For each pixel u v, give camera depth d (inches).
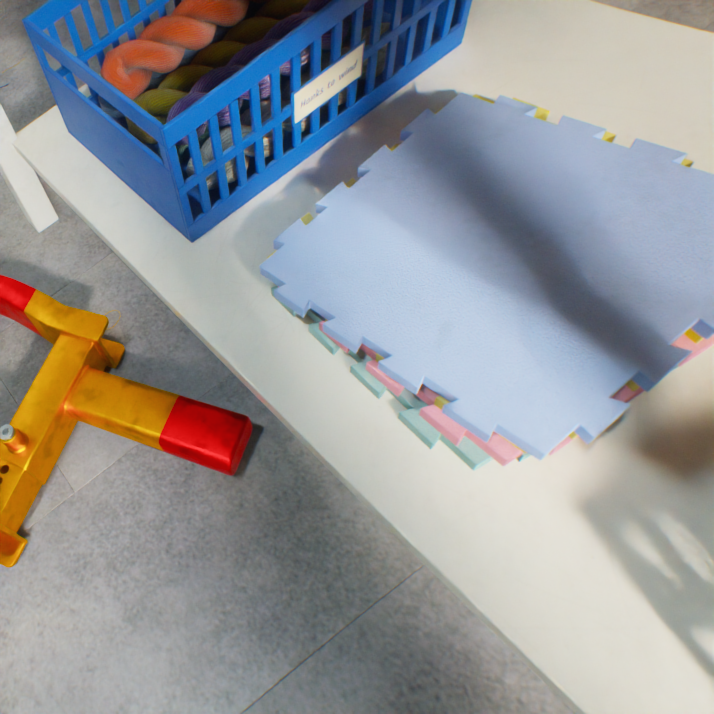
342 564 27.17
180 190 26.40
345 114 29.16
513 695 23.69
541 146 23.93
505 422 19.42
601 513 19.57
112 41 33.50
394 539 27.11
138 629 28.15
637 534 19.11
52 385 32.45
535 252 21.90
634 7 37.67
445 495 20.88
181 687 26.59
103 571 29.86
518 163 23.84
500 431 19.63
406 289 22.52
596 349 19.80
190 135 24.70
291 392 24.12
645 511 19.34
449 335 21.24
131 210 31.43
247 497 29.67
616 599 18.50
